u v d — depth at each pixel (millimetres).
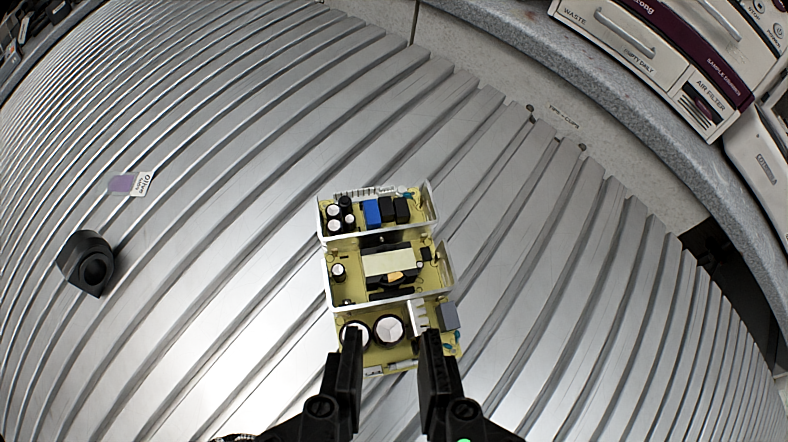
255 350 186
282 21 333
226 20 334
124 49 310
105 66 294
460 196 248
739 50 172
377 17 506
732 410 176
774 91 185
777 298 235
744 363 201
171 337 188
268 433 83
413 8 446
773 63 131
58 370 144
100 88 274
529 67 404
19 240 181
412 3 439
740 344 212
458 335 188
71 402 136
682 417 179
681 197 351
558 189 262
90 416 137
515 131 285
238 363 181
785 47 95
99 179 229
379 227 204
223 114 269
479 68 464
